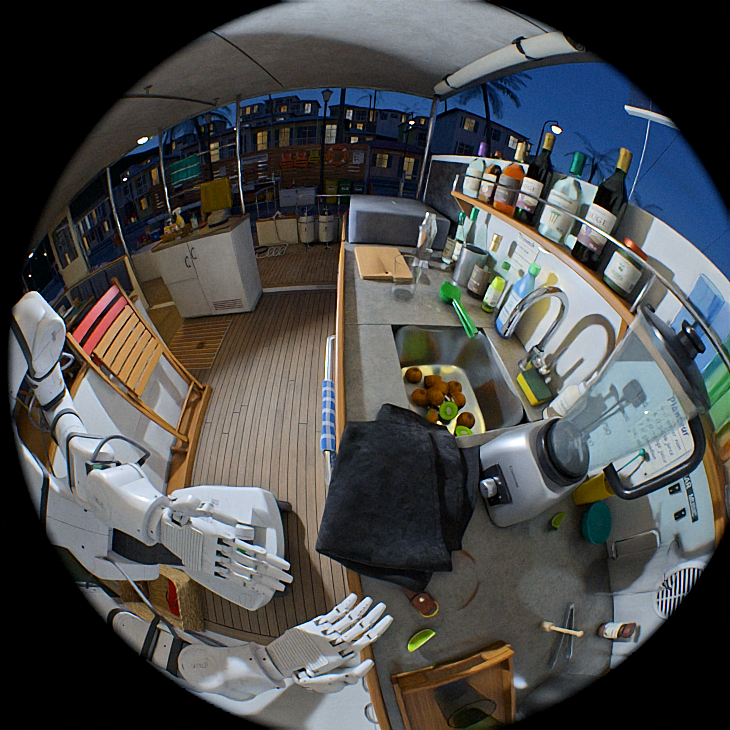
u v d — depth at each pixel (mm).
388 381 502
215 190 1214
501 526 303
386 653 156
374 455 360
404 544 261
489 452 343
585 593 181
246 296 1807
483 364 676
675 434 160
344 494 304
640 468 230
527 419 483
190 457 1008
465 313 660
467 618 201
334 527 260
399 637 180
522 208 450
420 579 220
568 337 466
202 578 426
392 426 403
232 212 5257
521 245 590
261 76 443
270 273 2515
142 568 143
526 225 464
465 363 748
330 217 2820
